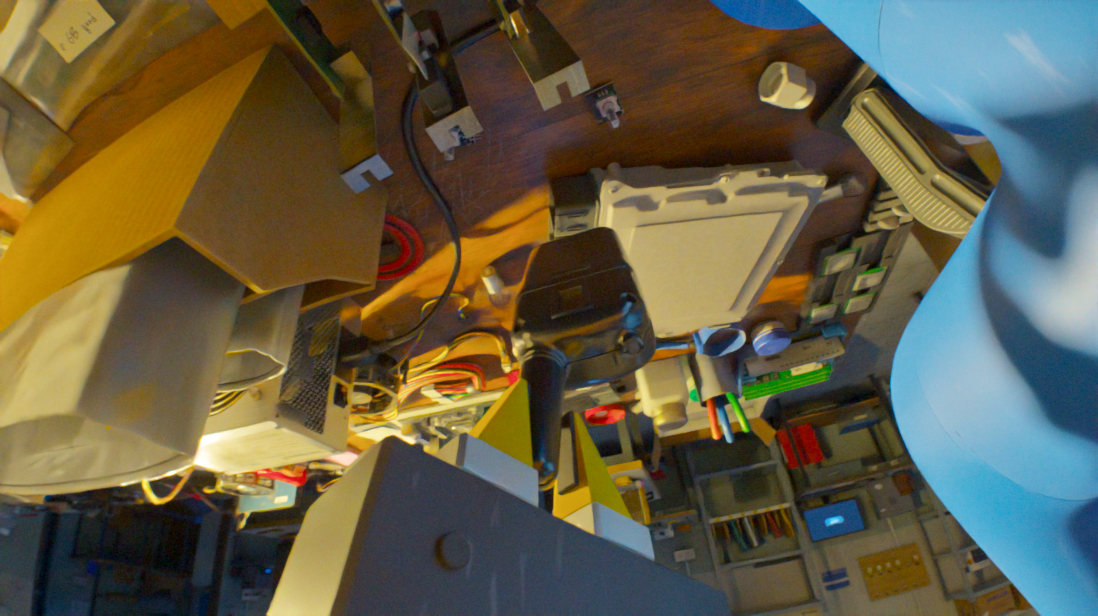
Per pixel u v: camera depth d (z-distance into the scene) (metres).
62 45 0.193
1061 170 0.058
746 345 0.610
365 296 0.441
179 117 0.227
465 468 0.097
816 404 3.892
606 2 0.242
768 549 3.560
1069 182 0.057
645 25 0.254
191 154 0.186
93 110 0.244
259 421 0.307
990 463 0.097
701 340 0.562
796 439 3.611
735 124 0.318
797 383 0.668
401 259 0.398
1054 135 0.057
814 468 3.748
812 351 0.586
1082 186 0.054
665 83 0.287
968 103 0.079
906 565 3.126
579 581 0.086
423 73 0.158
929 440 0.118
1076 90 0.050
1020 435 0.084
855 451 3.696
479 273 0.430
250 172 0.199
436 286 0.440
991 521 0.108
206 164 0.174
